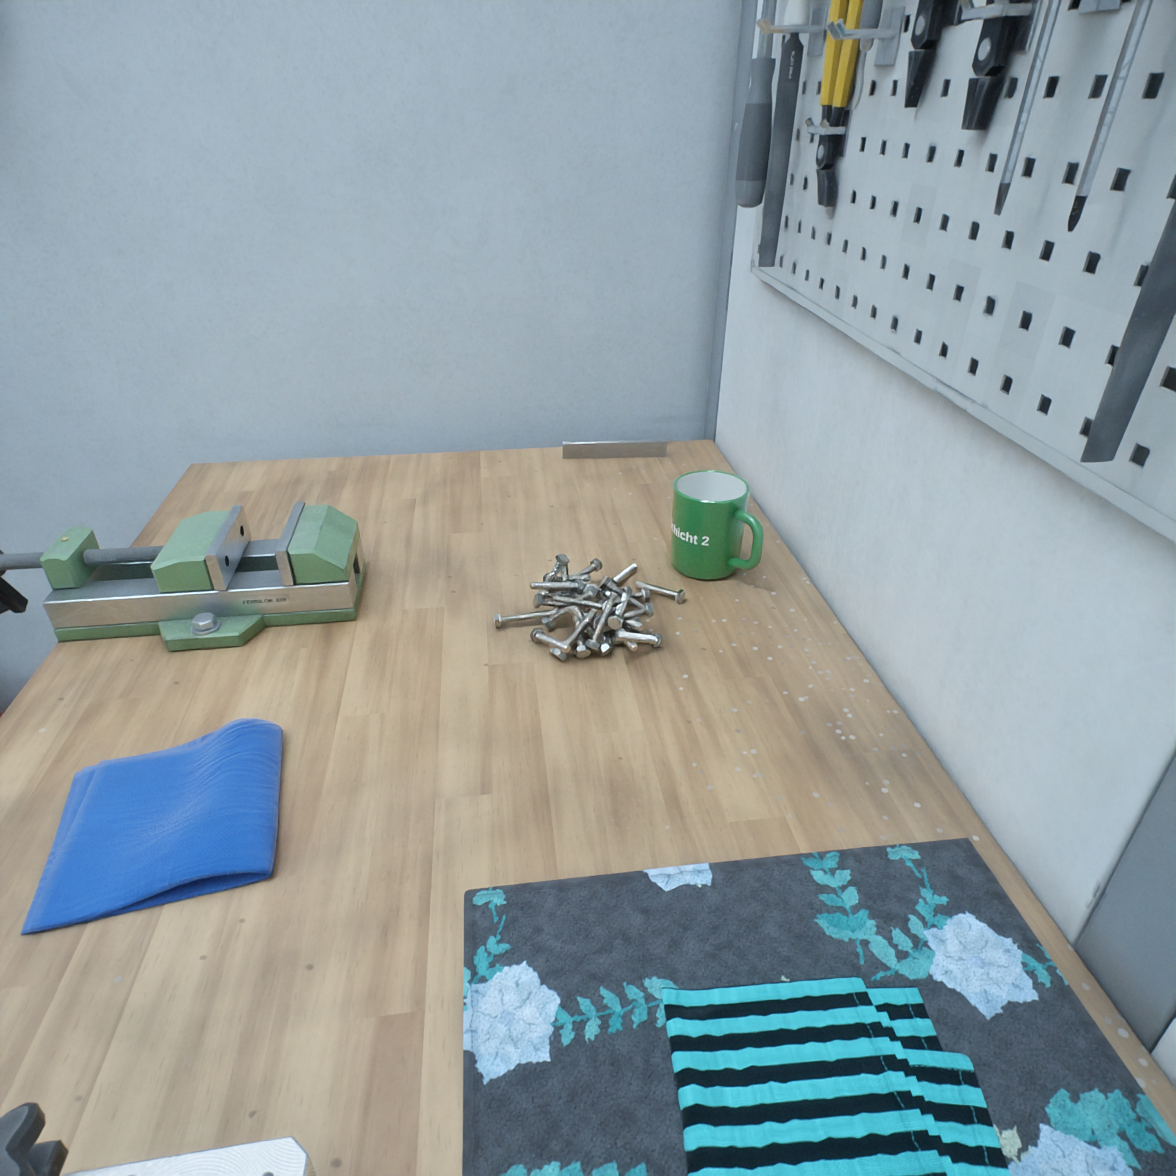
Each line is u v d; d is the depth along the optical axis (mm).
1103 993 469
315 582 759
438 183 1029
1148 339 366
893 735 649
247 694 693
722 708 677
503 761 623
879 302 646
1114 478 417
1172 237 343
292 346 1111
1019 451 514
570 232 1079
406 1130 407
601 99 1004
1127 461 409
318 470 1099
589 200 1061
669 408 1229
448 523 966
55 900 515
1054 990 466
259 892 524
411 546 917
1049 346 458
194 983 473
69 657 739
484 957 480
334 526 797
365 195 1026
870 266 657
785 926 498
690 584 846
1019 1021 450
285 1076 429
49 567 739
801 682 707
